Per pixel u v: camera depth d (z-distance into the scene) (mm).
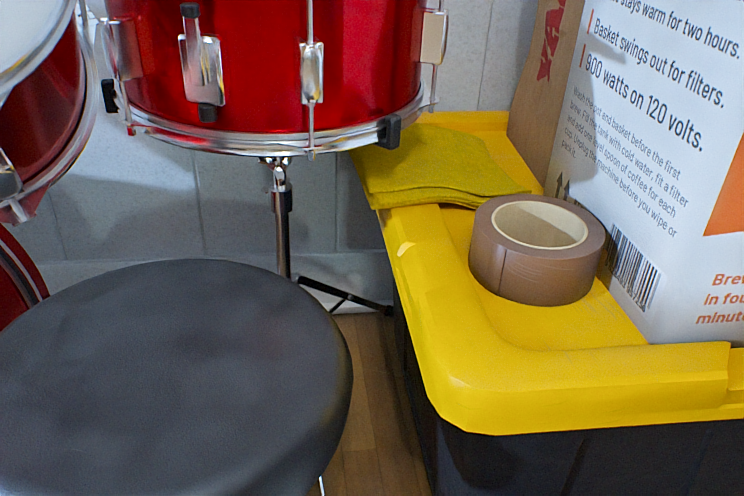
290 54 501
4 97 320
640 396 440
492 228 535
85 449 388
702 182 422
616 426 497
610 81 528
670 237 458
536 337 492
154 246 962
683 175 441
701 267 440
